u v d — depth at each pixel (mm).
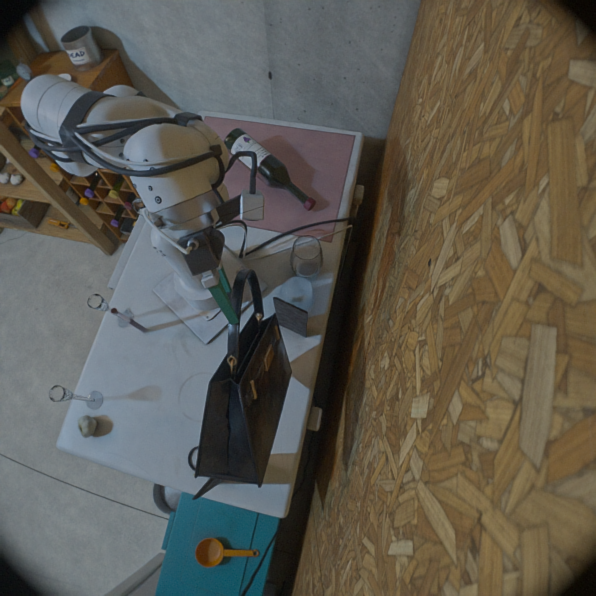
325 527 616
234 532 978
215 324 794
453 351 206
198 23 914
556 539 85
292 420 724
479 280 188
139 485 1424
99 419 726
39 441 1484
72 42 890
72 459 1459
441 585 144
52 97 370
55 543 1320
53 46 1035
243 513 998
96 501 1395
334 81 1016
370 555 276
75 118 348
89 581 1266
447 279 244
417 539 189
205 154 366
